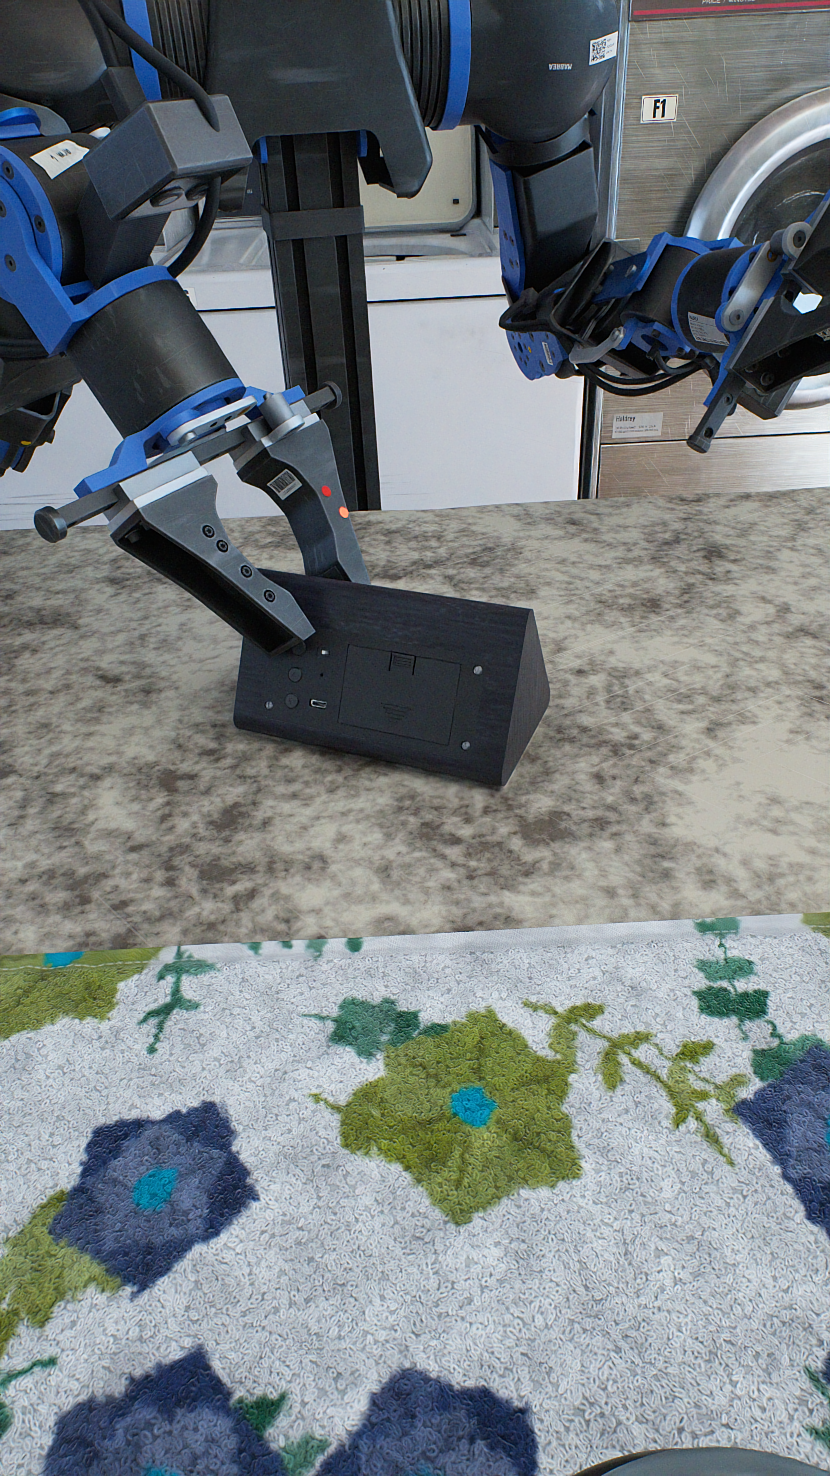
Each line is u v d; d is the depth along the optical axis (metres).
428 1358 0.220
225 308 1.454
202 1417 0.212
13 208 0.351
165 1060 0.290
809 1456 0.201
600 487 1.699
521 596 0.542
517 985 0.308
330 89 0.572
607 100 1.413
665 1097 0.272
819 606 0.517
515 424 1.571
